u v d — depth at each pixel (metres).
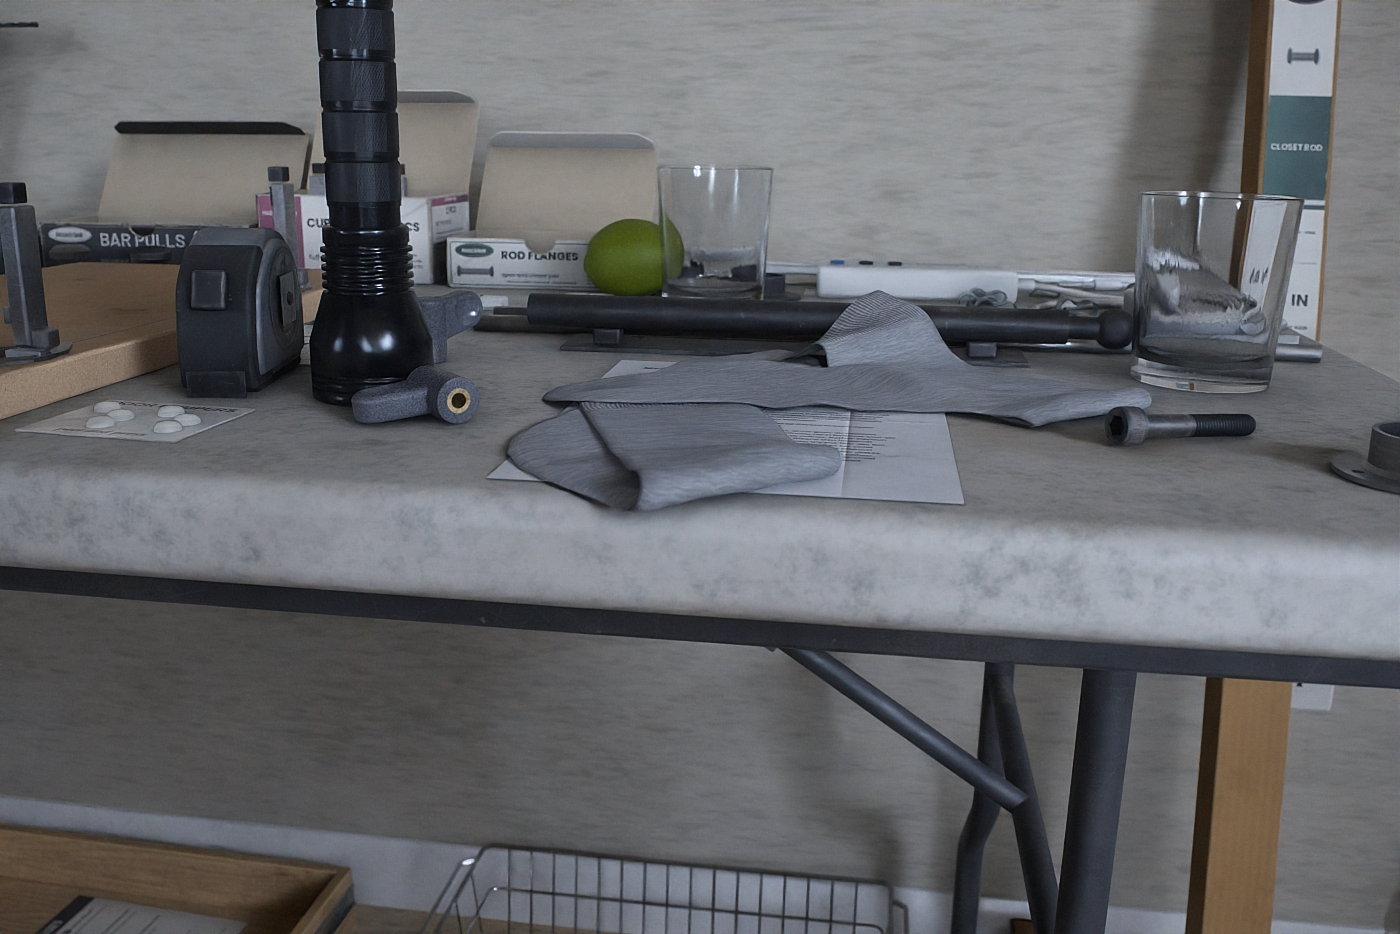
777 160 1.135
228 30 1.178
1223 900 1.002
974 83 1.093
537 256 0.953
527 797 1.348
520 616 0.493
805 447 0.434
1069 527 0.399
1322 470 0.468
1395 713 1.183
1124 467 0.468
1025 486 0.441
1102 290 1.008
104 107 1.216
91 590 0.519
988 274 0.915
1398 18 1.028
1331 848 1.228
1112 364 0.680
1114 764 0.579
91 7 1.191
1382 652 0.389
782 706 1.275
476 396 0.522
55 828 1.439
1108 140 1.088
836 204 1.137
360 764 1.369
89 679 1.393
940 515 0.408
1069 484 0.444
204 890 1.371
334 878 1.322
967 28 1.082
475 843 1.373
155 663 1.374
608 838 1.346
